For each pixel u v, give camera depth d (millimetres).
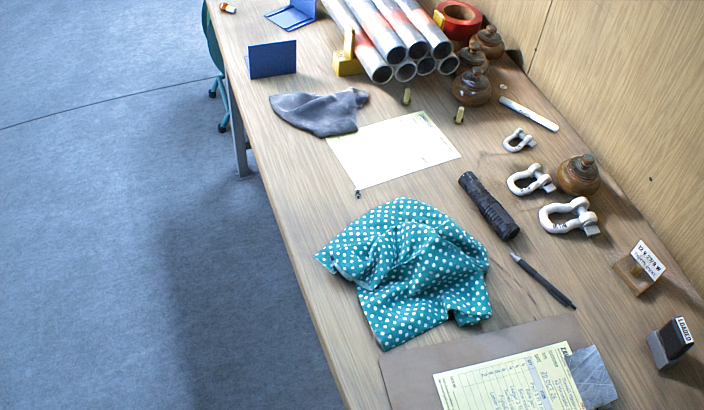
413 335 755
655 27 807
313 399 1559
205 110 2329
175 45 2637
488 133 1051
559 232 891
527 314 796
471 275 793
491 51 1174
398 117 1056
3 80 2403
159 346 1615
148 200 1983
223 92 2246
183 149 2167
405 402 692
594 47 966
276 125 1015
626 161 962
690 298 833
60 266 1756
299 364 1628
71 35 2674
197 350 1622
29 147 2110
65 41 2635
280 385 1578
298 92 1037
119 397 1489
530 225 909
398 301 788
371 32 1043
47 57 2536
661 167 879
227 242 1894
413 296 795
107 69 2483
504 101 1106
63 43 2622
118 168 2073
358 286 804
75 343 1580
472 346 753
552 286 819
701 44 723
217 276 1801
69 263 1769
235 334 1672
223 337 1660
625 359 754
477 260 827
